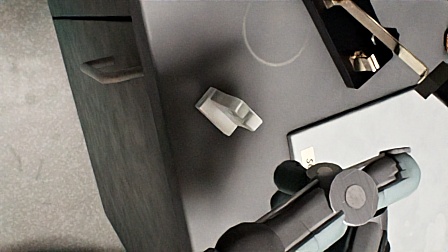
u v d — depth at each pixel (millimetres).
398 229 445
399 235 447
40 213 1125
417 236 459
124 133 595
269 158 371
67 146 1122
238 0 332
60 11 818
